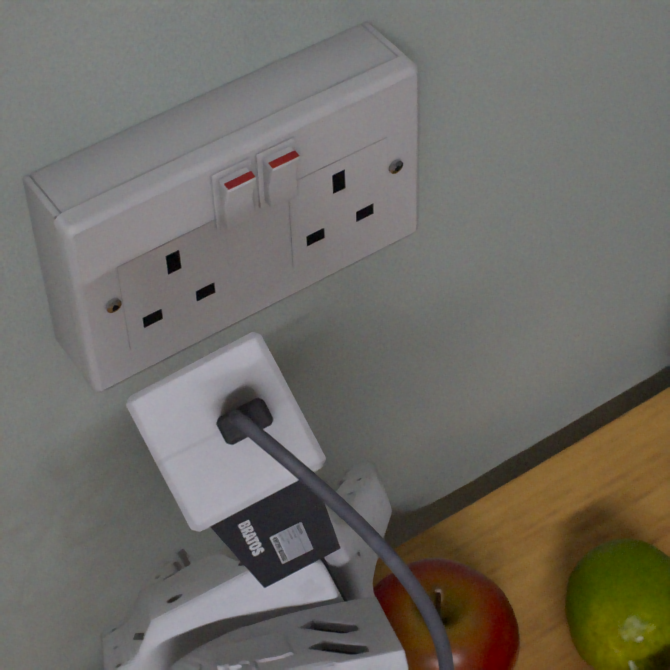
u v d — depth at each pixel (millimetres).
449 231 776
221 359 423
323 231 670
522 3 706
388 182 673
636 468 896
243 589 461
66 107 602
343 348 785
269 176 623
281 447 379
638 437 909
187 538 809
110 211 598
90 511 754
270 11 629
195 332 663
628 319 916
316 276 684
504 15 705
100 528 766
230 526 428
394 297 783
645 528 871
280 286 675
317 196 654
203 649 445
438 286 797
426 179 743
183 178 608
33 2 565
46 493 729
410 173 677
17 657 791
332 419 816
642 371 960
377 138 653
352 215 673
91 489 745
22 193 616
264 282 668
